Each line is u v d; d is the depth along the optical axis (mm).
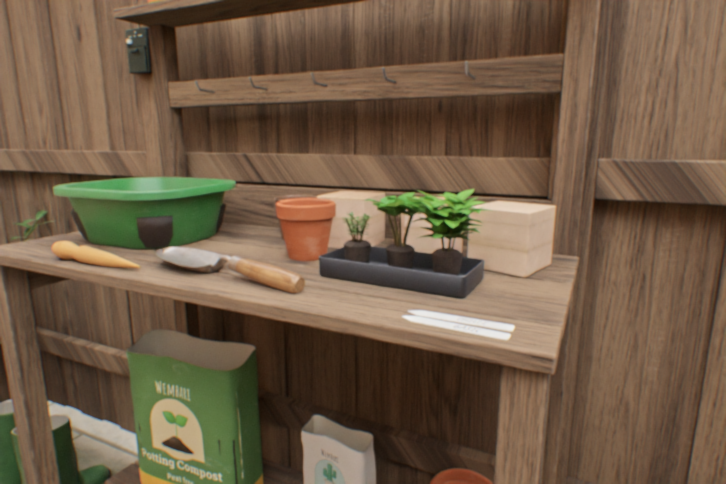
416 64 889
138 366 1061
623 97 829
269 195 1094
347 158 1051
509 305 583
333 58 1057
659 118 812
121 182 1053
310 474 1057
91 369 1699
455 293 606
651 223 847
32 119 1588
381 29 1004
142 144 1371
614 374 923
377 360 1167
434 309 570
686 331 862
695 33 775
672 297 861
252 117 1183
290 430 1339
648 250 857
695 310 849
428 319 535
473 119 956
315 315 562
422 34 961
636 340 894
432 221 613
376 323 529
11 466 1269
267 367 1321
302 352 1266
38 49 1494
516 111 910
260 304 597
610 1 773
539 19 863
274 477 1179
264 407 1309
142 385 1070
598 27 787
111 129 1428
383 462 1217
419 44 967
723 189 764
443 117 974
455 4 930
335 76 965
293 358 1284
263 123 1172
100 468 1501
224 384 986
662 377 893
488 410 1053
